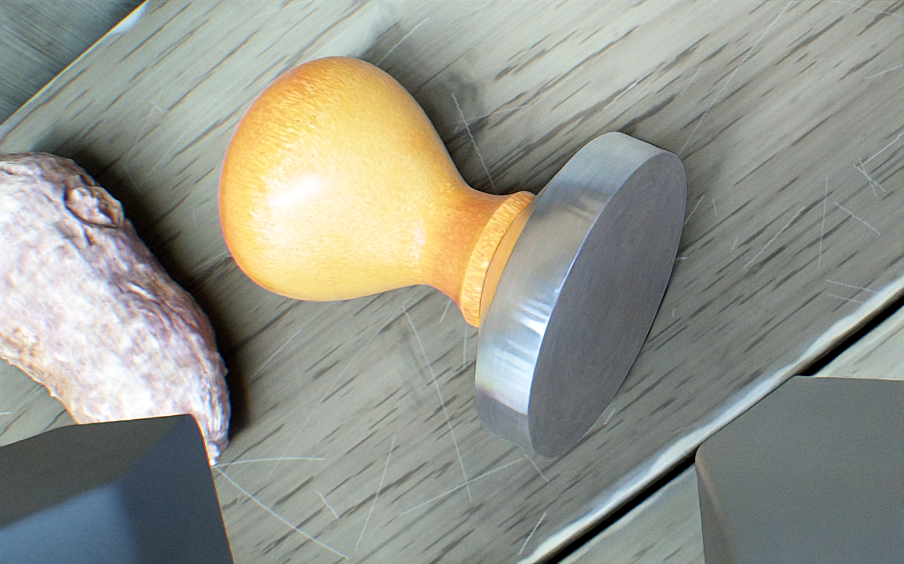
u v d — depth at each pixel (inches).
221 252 11.05
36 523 2.77
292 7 11.49
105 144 11.32
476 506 10.50
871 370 10.55
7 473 3.21
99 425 3.86
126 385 9.53
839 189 10.90
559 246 8.57
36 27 11.07
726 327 10.71
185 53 11.46
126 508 3.15
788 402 3.68
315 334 10.86
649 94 11.14
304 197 9.25
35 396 10.86
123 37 11.54
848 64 11.11
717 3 11.28
